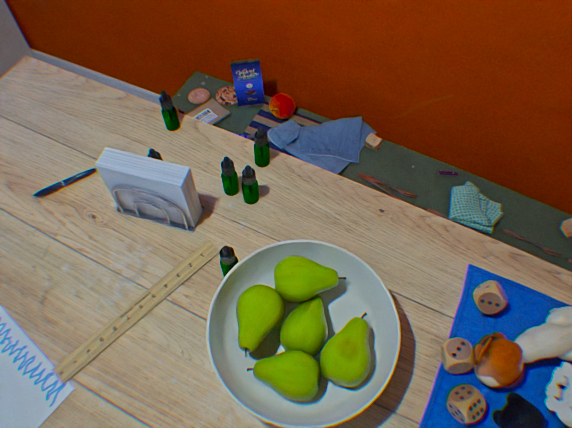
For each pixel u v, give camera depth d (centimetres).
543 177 119.2
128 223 74.8
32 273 69.9
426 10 96.7
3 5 166.2
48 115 87.4
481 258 72.1
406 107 123.2
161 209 70.5
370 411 60.2
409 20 100.9
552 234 109.8
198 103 130.0
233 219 75.5
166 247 72.6
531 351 57.7
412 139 132.2
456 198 111.4
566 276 70.5
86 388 61.2
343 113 137.1
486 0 88.1
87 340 64.2
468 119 116.2
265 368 57.9
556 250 107.4
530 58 93.7
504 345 57.7
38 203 76.7
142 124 86.0
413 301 68.5
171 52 150.5
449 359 59.3
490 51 97.3
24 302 67.4
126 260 71.4
